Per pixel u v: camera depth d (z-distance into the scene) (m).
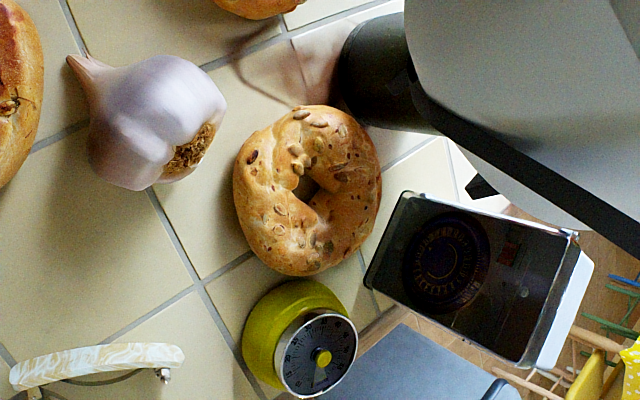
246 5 0.191
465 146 0.083
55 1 0.165
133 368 0.197
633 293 2.822
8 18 0.137
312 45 0.240
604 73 0.051
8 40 0.138
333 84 0.251
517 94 0.065
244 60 0.219
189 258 0.223
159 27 0.192
